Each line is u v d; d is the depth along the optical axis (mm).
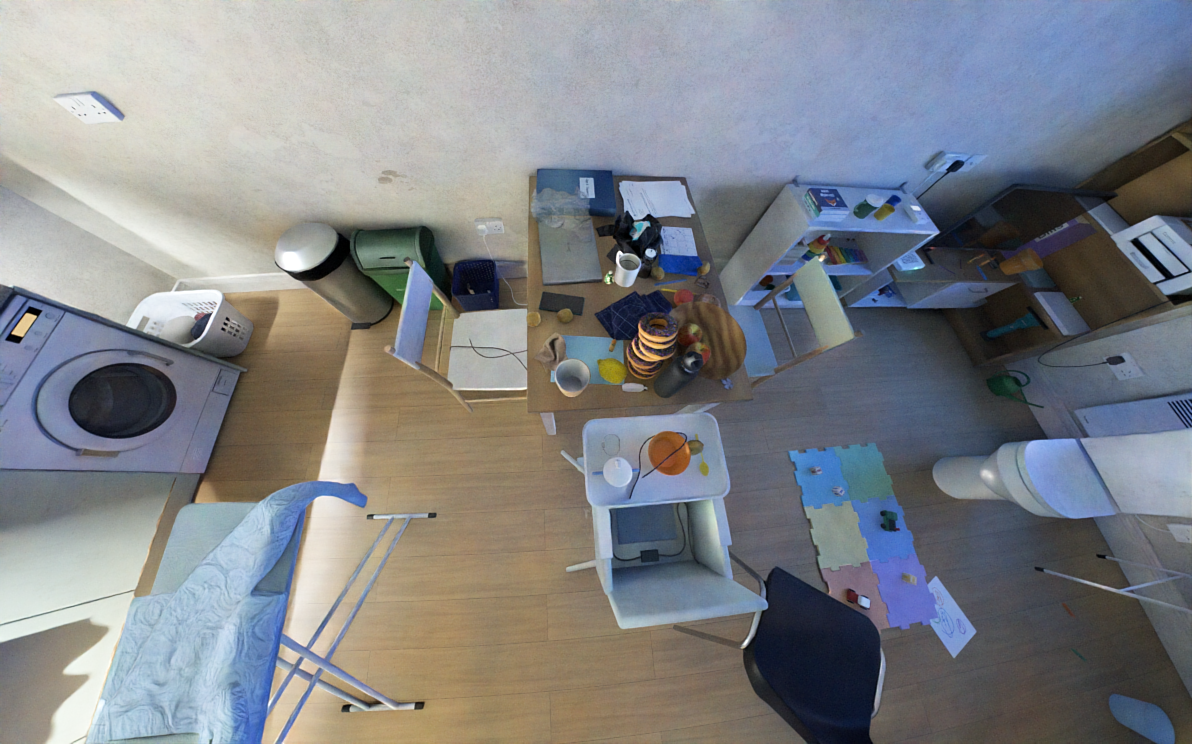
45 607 865
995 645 1262
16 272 1098
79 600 942
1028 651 1252
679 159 1264
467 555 1355
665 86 998
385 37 821
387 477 1468
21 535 833
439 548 1360
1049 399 1675
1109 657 1243
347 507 1404
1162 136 1118
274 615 574
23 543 835
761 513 1473
